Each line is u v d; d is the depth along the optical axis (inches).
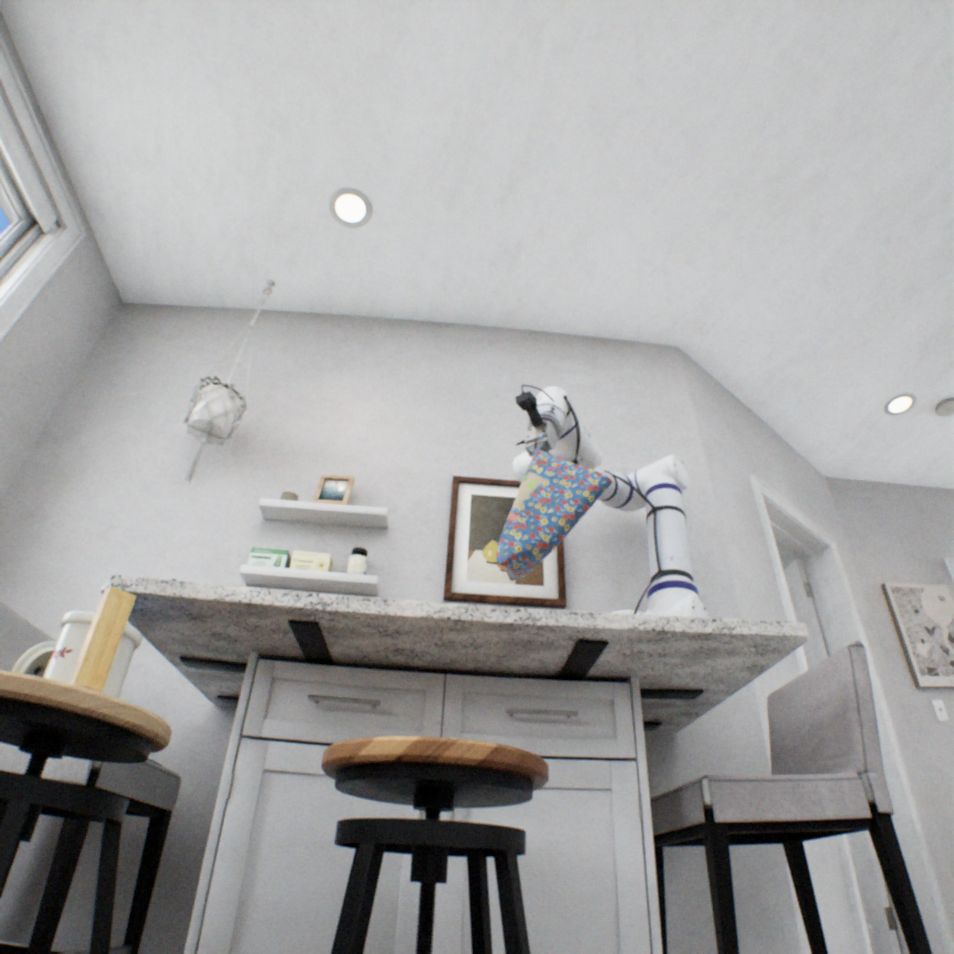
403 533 85.10
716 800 47.57
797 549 125.39
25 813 24.66
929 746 108.55
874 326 108.84
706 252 98.43
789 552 153.31
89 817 32.61
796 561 128.03
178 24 70.98
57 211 86.38
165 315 107.83
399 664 52.74
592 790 47.96
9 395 81.03
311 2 69.45
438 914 41.39
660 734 71.63
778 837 60.39
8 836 23.74
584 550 86.30
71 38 71.59
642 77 76.25
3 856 23.19
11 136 74.42
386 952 39.80
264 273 104.19
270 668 51.08
